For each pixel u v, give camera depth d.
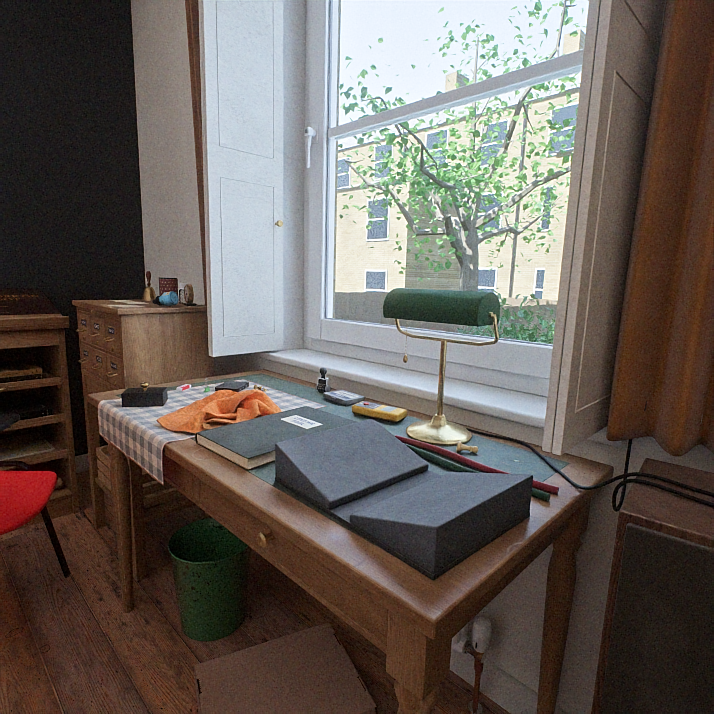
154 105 2.367
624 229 0.852
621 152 0.781
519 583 1.167
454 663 1.324
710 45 0.755
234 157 1.582
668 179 0.776
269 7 1.594
